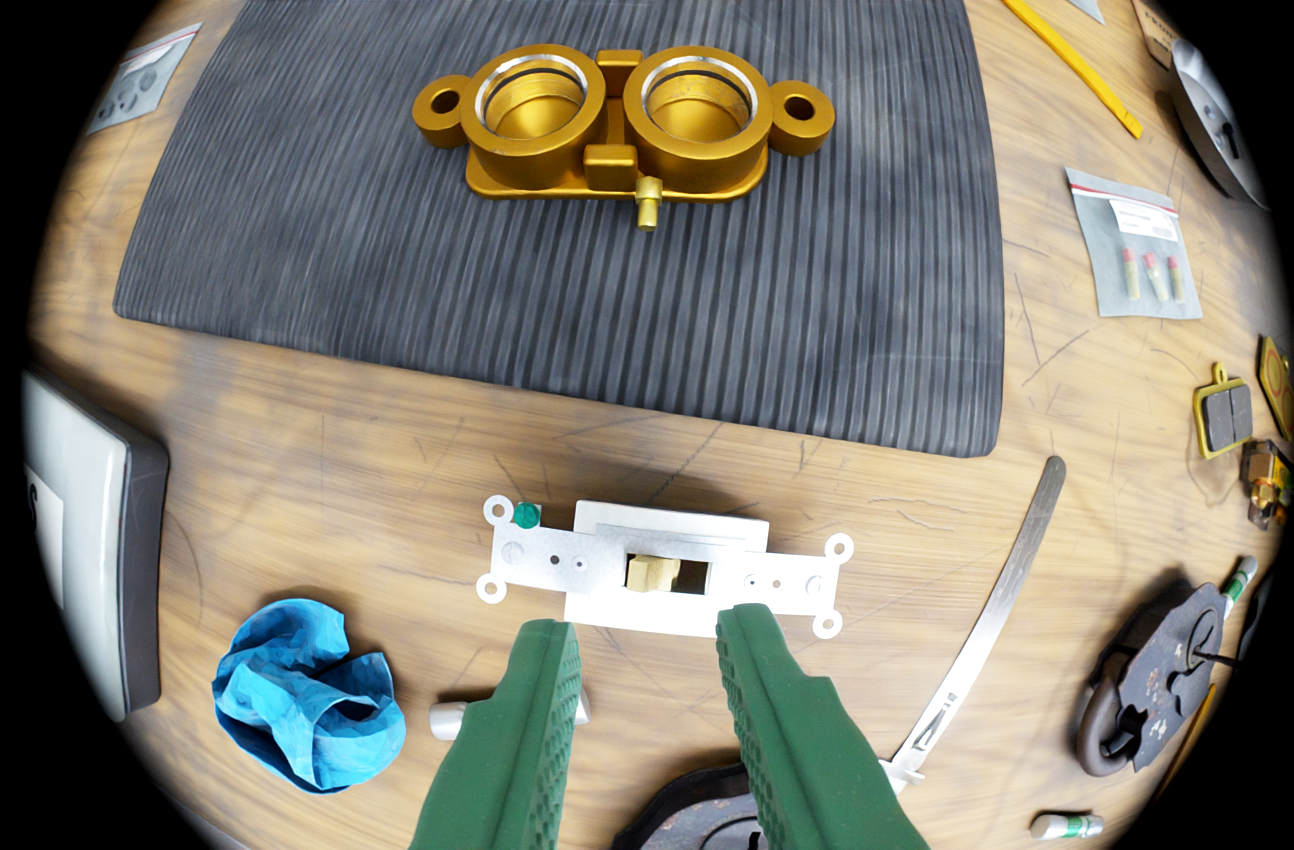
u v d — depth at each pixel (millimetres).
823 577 151
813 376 181
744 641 99
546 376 179
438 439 179
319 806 157
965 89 200
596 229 186
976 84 201
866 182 191
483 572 174
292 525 173
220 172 187
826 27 202
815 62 198
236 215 184
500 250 184
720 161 159
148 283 179
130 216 188
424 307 181
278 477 175
